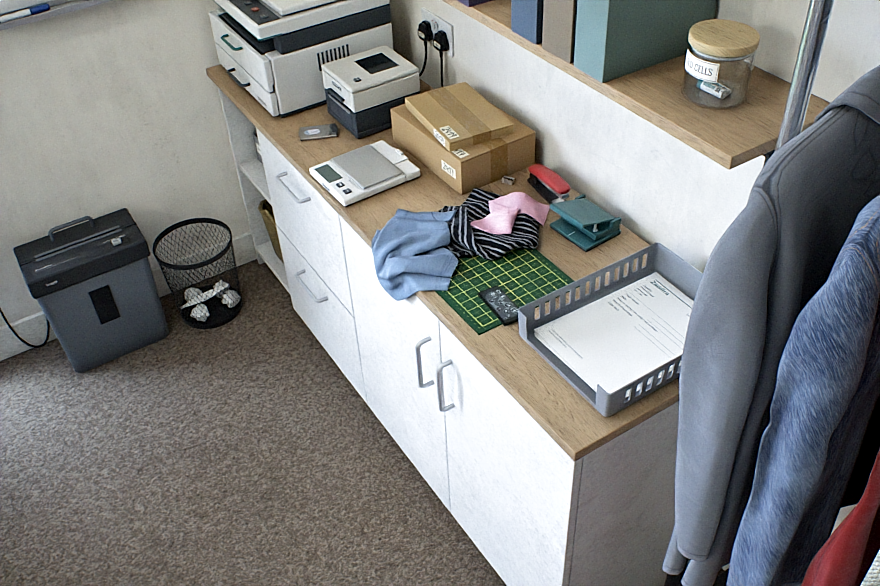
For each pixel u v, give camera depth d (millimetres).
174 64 2456
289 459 2317
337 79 2093
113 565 2087
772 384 946
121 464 2325
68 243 2444
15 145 2331
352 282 2054
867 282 735
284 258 2541
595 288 1676
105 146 2477
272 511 2192
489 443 1689
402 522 2152
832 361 785
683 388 997
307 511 2188
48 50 2242
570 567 1630
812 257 930
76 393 2534
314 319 2512
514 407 1517
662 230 1752
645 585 1912
